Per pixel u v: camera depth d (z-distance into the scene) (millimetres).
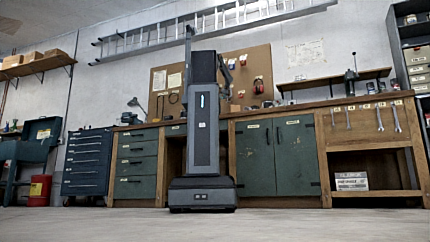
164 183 2721
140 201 2771
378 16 2908
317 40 3090
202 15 3694
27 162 3925
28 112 4698
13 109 4876
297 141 2298
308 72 3043
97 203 3671
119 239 793
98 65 4333
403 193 1942
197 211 2042
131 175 2841
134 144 2923
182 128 2749
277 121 2404
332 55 2990
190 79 2137
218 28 3430
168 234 877
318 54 3046
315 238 756
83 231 986
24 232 984
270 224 1113
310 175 2197
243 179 2392
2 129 4821
